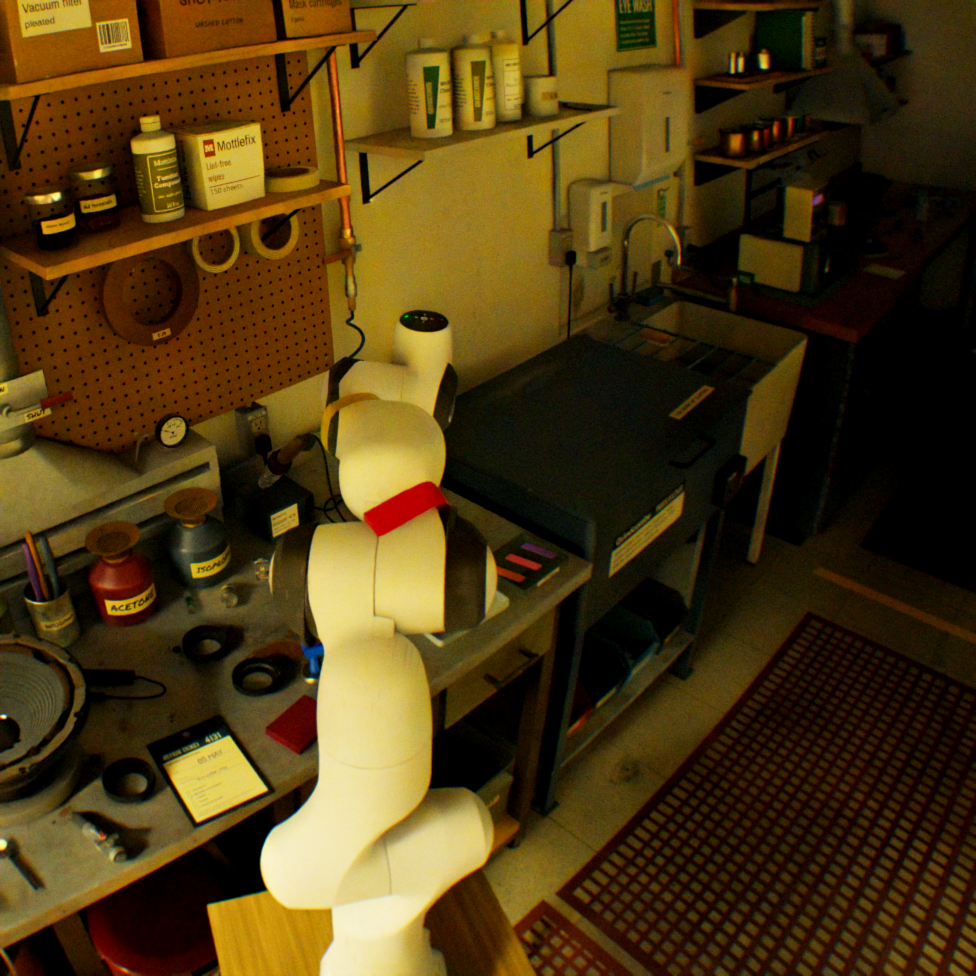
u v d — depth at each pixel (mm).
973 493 2532
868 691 1882
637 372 1981
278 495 1632
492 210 2100
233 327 1699
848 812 1588
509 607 1335
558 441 1743
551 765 1745
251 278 1695
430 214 1977
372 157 1836
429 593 722
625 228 2368
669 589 2097
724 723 1919
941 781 1608
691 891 1507
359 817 719
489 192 2078
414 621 731
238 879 1648
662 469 1586
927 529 2413
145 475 1527
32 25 1131
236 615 1421
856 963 1323
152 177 1328
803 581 2348
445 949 941
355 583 741
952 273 3533
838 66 2880
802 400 2388
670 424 1727
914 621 2064
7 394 1328
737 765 1785
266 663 1281
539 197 2199
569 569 1397
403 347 1155
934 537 2369
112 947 1256
